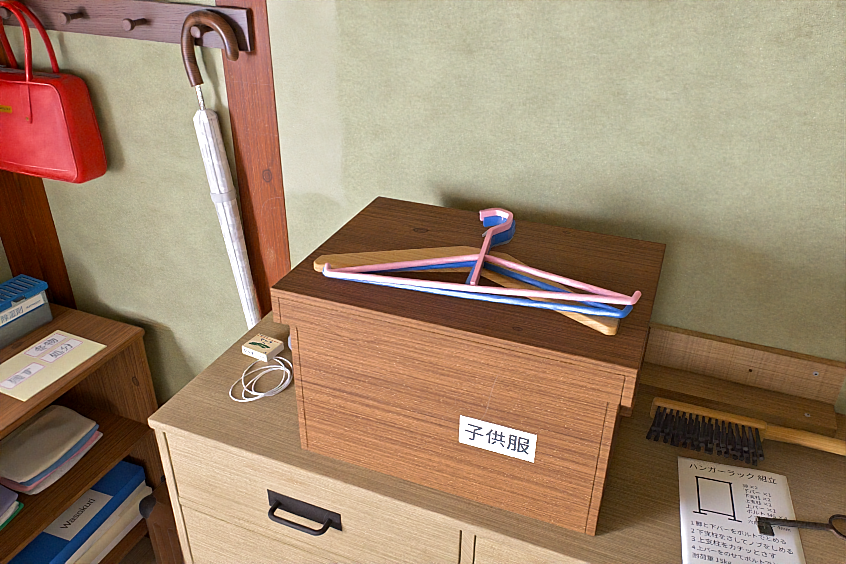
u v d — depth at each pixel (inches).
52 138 54.94
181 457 44.66
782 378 44.72
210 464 43.79
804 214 40.47
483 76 44.03
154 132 56.41
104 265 66.14
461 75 44.54
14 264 66.78
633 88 40.94
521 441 35.05
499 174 46.61
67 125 54.48
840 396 44.53
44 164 56.10
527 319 33.51
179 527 48.48
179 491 46.51
